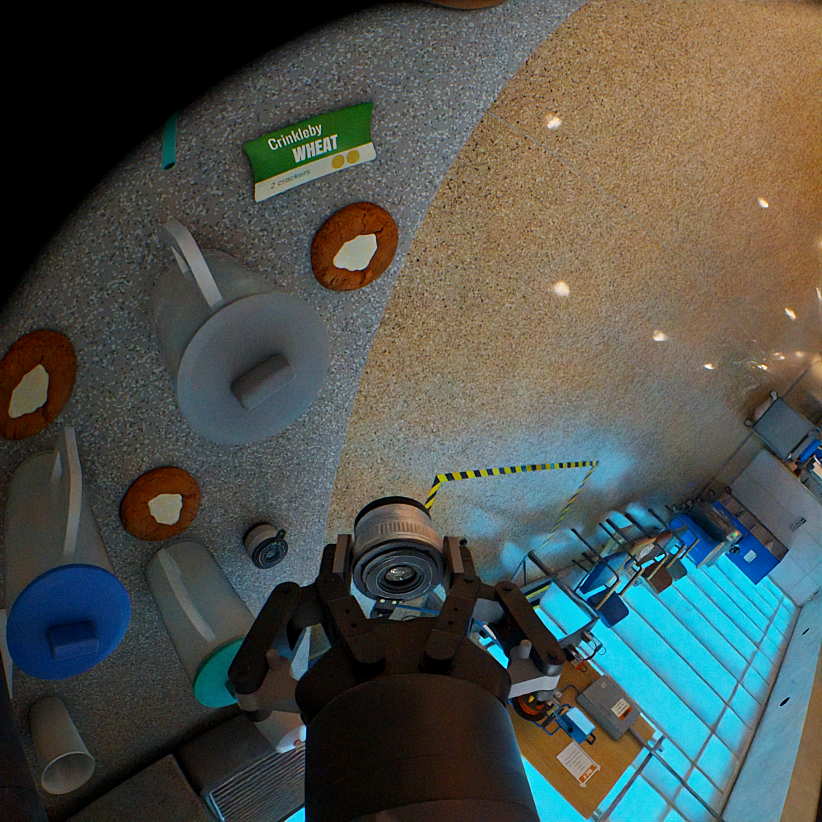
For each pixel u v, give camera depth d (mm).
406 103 154
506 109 632
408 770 107
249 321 150
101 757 399
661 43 523
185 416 161
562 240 1250
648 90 732
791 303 3059
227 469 343
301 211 194
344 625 157
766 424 5101
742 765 4422
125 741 433
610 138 897
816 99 933
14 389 89
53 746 254
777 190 1577
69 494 135
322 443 423
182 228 94
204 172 101
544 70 538
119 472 236
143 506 272
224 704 368
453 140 215
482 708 137
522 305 1434
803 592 8496
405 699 121
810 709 4214
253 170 129
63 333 105
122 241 94
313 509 490
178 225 95
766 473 7848
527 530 3258
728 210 1573
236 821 673
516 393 1890
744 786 3933
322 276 256
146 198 80
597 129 838
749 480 8060
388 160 200
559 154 879
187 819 473
